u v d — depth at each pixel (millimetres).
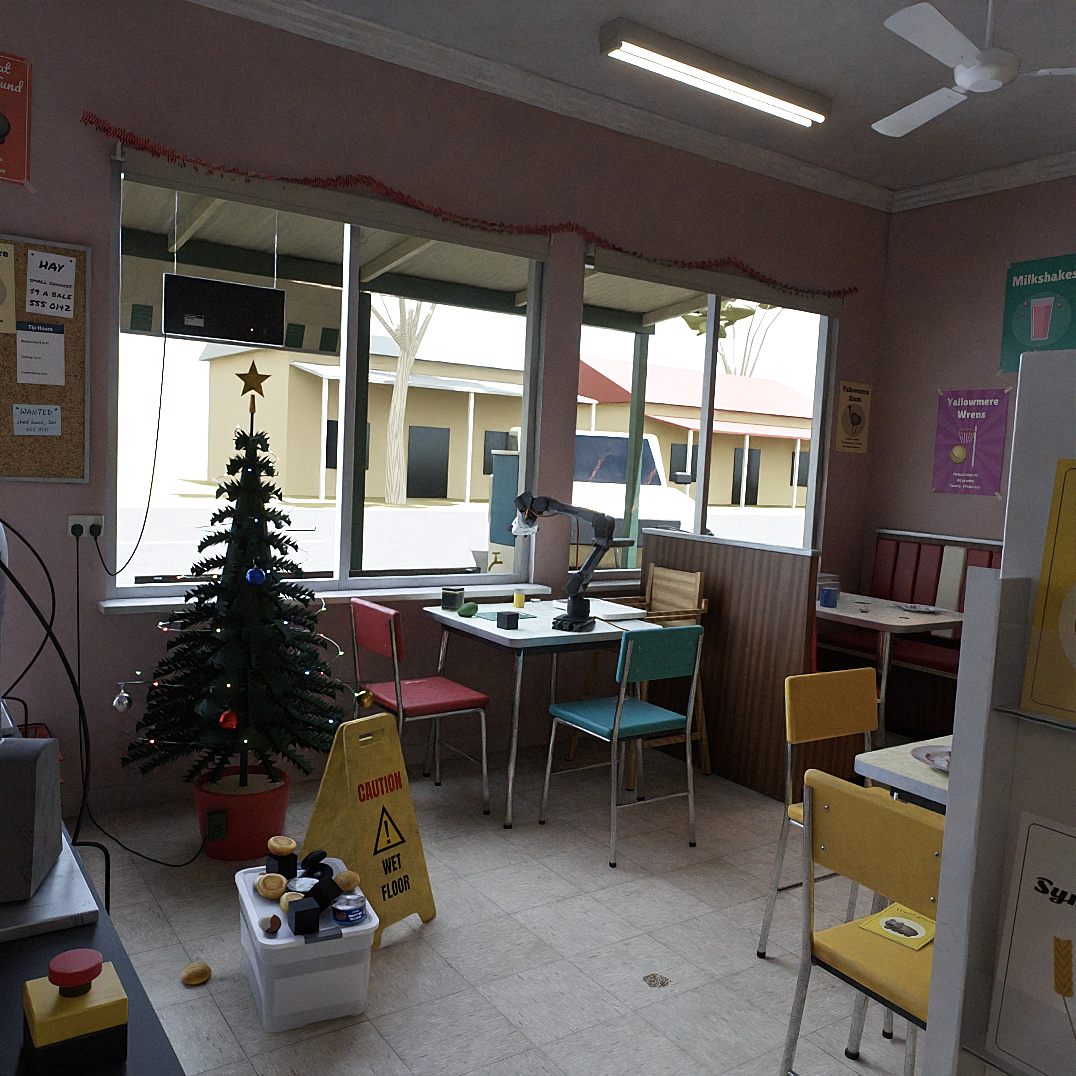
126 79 3417
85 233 3392
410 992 2512
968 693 749
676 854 3490
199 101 3562
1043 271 5100
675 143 4842
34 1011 759
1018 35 3661
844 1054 2339
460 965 2657
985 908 695
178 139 3534
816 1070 2271
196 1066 2171
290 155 3772
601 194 4634
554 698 4512
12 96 3226
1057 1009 653
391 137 4001
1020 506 692
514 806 3886
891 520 5880
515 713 3644
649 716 3562
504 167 4318
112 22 3374
